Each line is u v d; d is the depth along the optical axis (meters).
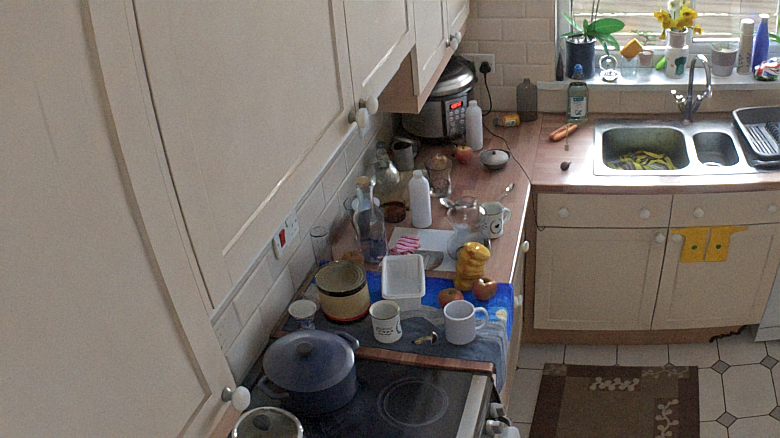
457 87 2.483
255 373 1.356
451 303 1.507
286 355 1.294
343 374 1.259
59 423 0.428
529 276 2.385
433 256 1.848
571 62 2.716
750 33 2.552
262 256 1.501
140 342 0.593
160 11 0.684
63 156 0.520
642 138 2.571
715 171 2.155
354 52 1.313
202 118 0.775
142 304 0.610
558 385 2.251
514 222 1.999
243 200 0.866
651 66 2.781
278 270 1.581
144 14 0.654
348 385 1.268
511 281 1.714
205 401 0.692
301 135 1.070
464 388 1.326
